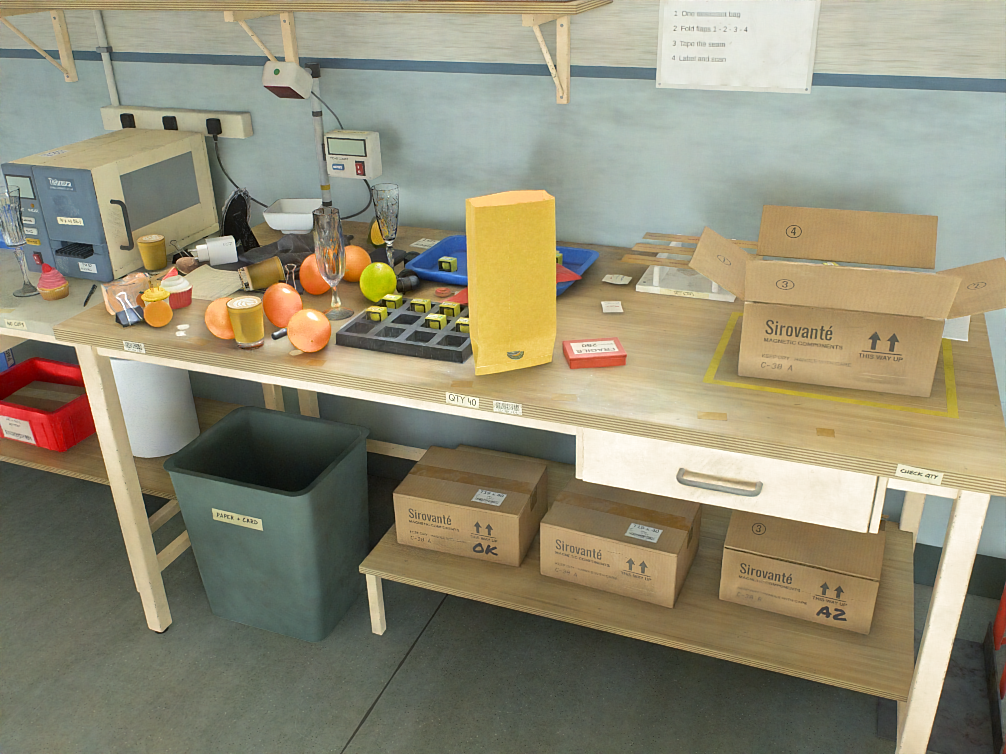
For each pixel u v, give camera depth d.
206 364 1.715
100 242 2.117
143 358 1.825
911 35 1.794
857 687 1.740
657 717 1.934
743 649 1.825
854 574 1.806
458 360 1.629
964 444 1.345
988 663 2.008
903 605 1.928
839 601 1.845
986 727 1.882
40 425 2.552
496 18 2.072
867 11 1.804
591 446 1.511
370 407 2.688
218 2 2.003
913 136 1.869
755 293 1.472
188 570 2.410
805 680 2.016
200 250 2.098
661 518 1.985
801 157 1.964
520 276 1.503
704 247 1.596
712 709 1.950
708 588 1.992
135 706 1.995
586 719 1.934
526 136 2.165
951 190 1.886
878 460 1.318
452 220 2.330
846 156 1.931
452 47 2.137
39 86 2.624
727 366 1.593
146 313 1.781
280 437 2.278
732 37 1.904
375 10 1.882
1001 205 1.864
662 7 1.929
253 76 2.359
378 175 2.126
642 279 1.939
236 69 2.369
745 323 1.516
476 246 1.461
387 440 2.718
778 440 1.368
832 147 1.933
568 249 2.072
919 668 1.477
